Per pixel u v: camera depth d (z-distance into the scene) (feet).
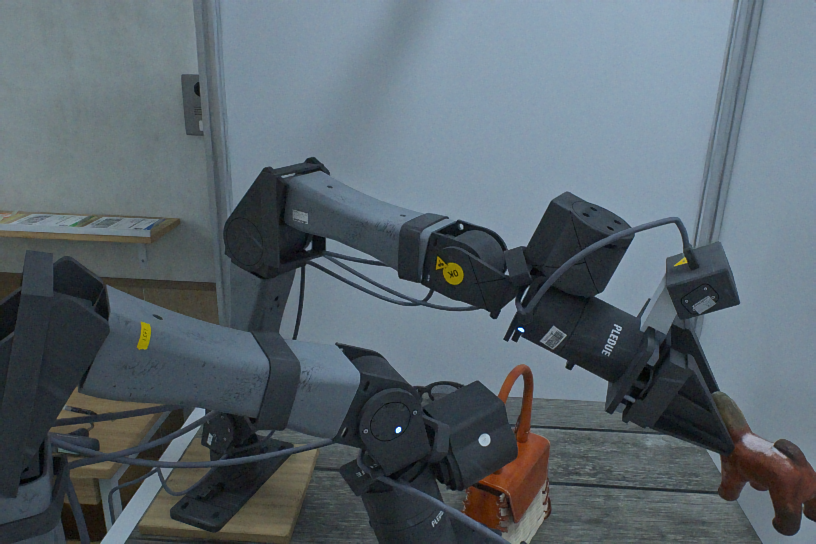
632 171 3.335
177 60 4.625
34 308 1.099
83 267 1.343
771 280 2.768
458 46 3.187
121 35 4.595
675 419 1.808
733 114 3.129
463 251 1.896
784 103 2.723
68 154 4.915
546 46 3.161
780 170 2.732
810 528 2.395
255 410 1.383
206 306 5.251
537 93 3.237
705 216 3.289
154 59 4.634
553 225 1.774
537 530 2.786
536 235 1.807
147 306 1.353
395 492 1.631
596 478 3.126
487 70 3.216
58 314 1.124
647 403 1.762
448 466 1.735
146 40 4.594
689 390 1.785
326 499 2.939
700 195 3.338
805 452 2.451
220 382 1.326
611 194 3.381
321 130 3.367
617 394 1.773
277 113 3.352
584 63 3.176
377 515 1.686
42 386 1.149
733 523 2.854
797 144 2.606
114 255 5.166
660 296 1.763
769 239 2.801
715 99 3.192
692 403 1.775
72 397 4.762
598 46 3.146
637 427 3.546
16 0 4.566
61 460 1.394
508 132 3.309
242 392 1.355
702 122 3.232
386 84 3.269
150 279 5.205
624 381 1.760
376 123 3.337
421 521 1.687
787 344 2.615
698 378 1.698
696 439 1.808
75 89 4.747
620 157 3.315
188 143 4.820
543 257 1.814
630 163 3.322
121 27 4.577
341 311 3.702
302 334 3.767
